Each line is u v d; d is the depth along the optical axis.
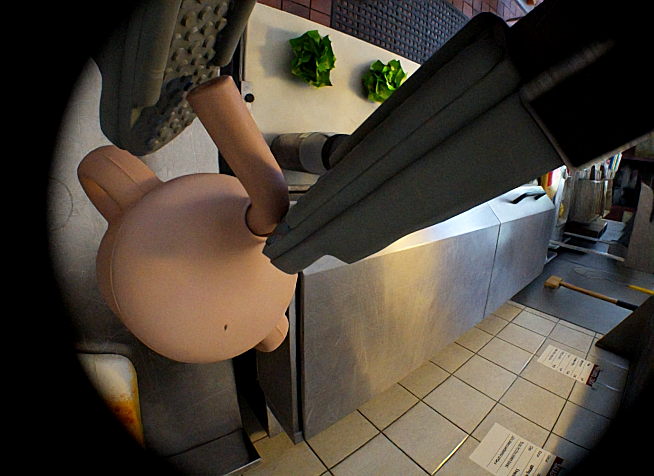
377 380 0.514
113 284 0.079
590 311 1.248
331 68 0.480
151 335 0.083
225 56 0.061
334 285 0.394
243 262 0.102
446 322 0.655
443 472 0.540
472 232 0.650
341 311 0.414
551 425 0.651
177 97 0.059
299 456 0.560
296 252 0.064
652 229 1.739
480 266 0.721
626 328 0.919
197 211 0.094
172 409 0.441
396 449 0.595
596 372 0.835
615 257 1.583
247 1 0.051
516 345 1.001
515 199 0.894
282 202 0.080
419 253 0.521
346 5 1.496
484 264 0.736
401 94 0.055
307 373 0.393
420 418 0.684
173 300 0.087
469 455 0.580
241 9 0.052
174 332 0.087
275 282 0.118
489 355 0.943
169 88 0.054
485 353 0.954
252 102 0.433
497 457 0.567
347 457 0.569
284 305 0.123
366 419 0.675
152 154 0.366
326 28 0.488
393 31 1.757
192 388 0.463
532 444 0.594
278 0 1.248
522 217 0.871
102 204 0.115
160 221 0.087
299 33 0.457
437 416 0.692
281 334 0.138
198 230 0.092
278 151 0.443
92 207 0.326
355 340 0.448
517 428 0.650
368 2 1.581
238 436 0.524
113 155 0.093
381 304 0.475
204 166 0.417
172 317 0.086
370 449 0.592
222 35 0.056
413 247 0.504
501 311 1.245
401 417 0.685
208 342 0.095
